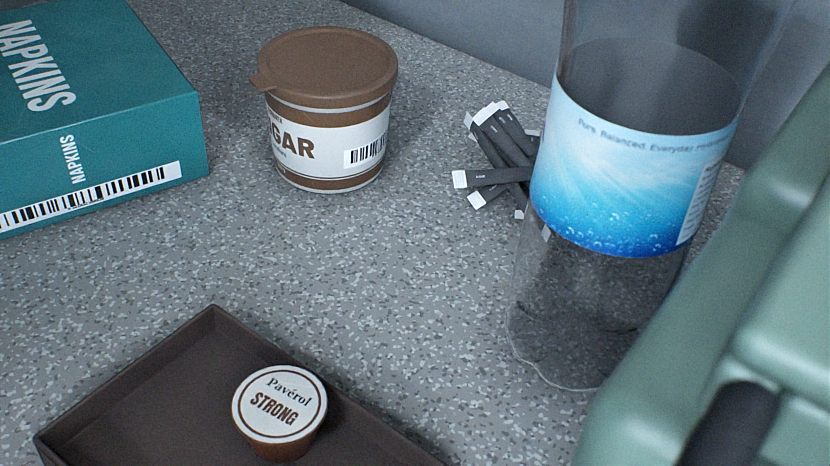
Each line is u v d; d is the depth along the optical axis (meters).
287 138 0.528
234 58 0.685
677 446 0.174
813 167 0.223
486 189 0.554
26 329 0.451
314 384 0.394
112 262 0.494
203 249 0.507
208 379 0.427
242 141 0.596
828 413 0.138
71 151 0.492
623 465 0.181
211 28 0.722
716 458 0.134
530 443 0.413
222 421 0.408
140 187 0.537
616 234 0.354
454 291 0.491
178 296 0.476
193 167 0.551
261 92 0.647
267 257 0.505
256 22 0.735
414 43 0.721
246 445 0.398
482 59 0.726
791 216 0.222
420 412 0.424
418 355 0.452
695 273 0.216
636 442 0.177
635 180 0.333
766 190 0.225
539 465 0.403
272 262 0.502
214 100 0.635
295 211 0.540
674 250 0.365
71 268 0.489
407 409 0.424
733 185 0.588
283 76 0.510
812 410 0.139
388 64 0.526
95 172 0.510
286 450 0.380
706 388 0.152
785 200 0.222
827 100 0.252
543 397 0.435
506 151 0.553
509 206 0.556
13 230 0.503
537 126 0.632
